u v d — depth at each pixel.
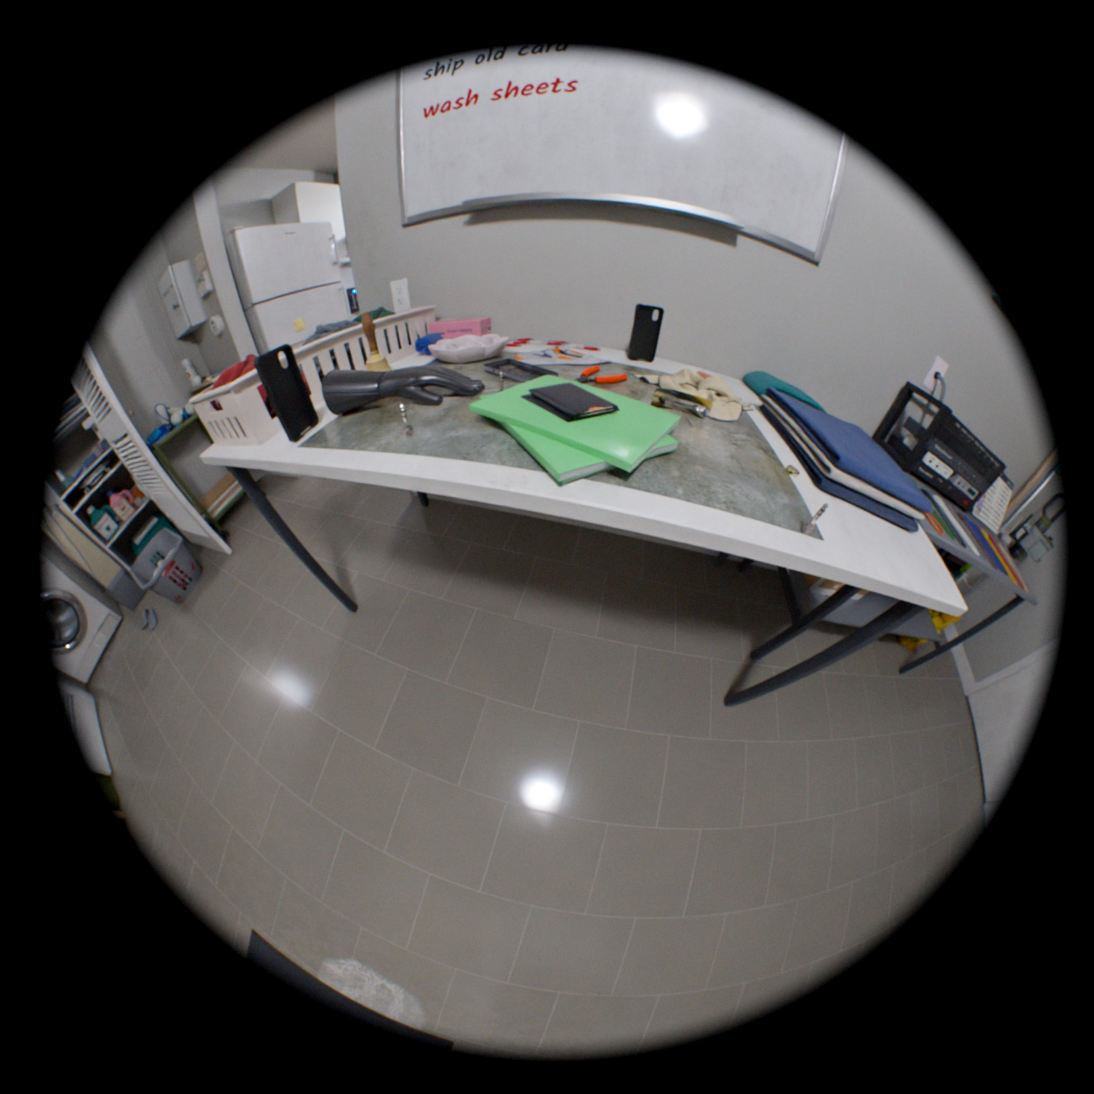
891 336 0.371
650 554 1.266
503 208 0.446
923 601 0.214
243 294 0.688
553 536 1.307
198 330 0.672
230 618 0.890
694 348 0.664
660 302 0.590
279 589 1.027
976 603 0.709
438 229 0.497
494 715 0.818
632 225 0.441
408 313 0.576
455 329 0.678
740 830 0.559
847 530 0.268
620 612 1.076
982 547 0.312
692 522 0.252
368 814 0.563
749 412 0.485
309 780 0.584
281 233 0.621
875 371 0.471
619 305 0.626
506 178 0.369
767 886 0.409
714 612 1.084
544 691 0.878
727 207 0.329
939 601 0.201
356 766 0.653
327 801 0.557
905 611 0.289
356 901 0.365
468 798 0.646
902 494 0.254
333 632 0.937
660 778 0.699
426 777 0.671
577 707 0.848
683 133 0.202
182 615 0.832
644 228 0.441
